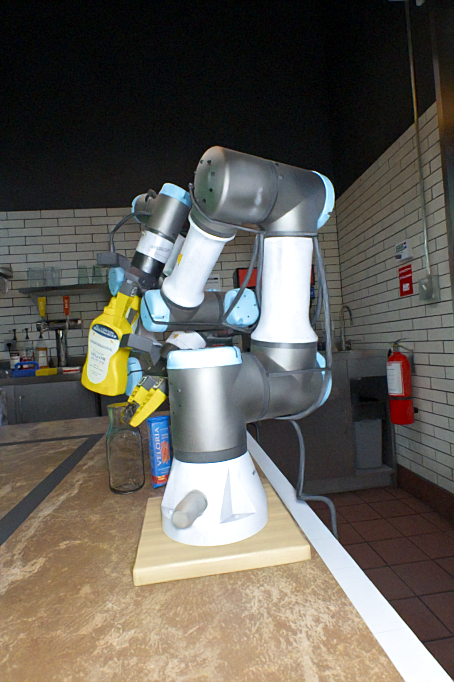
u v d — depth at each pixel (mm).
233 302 554
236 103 2984
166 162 2918
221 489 400
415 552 1677
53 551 429
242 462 423
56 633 300
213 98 2964
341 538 1842
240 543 388
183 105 2937
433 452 2029
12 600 345
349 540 1819
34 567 399
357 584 339
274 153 3014
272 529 413
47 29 2829
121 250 2876
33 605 336
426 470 2102
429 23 1812
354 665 251
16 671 265
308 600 318
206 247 465
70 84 2844
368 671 246
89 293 2811
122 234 2877
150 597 337
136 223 2893
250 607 315
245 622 298
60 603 337
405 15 1988
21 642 293
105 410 2178
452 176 1774
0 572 393
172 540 404
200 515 395
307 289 479
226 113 2974
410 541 1775
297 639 277
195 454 410
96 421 1259
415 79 1949
